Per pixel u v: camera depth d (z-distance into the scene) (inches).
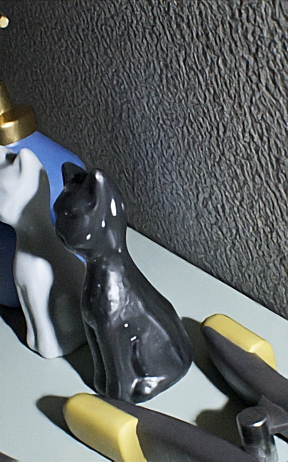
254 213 17.53
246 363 15.32
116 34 19.84
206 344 16.85
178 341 16.57
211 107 17.30
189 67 17.42
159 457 14.38
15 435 16.54
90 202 15.09
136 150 21.61
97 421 14.87
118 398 16.38
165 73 18.47
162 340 16.32
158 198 21.62
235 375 15.38
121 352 16.11
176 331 16.57
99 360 16.66
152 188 21.70
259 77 15.28
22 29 25.53
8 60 28.00
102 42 20.73
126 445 14.49
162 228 22.19
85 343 18.80
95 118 23.20
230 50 15.76
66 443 15.94
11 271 20.47
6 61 28.24
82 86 23.09
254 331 17.77
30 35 25.11
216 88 16.81
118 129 22.09
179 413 15.94
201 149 18.45
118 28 19.61
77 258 18.84
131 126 21.27
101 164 24.24
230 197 18.18
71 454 15.61
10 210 17.57
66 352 18.61
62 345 18.60
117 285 15.85
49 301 18.33
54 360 18.67
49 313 18.39
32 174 17.35
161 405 16.30
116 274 15.85
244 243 18.47
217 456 13.27
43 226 18.08
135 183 22.57
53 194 19.90
